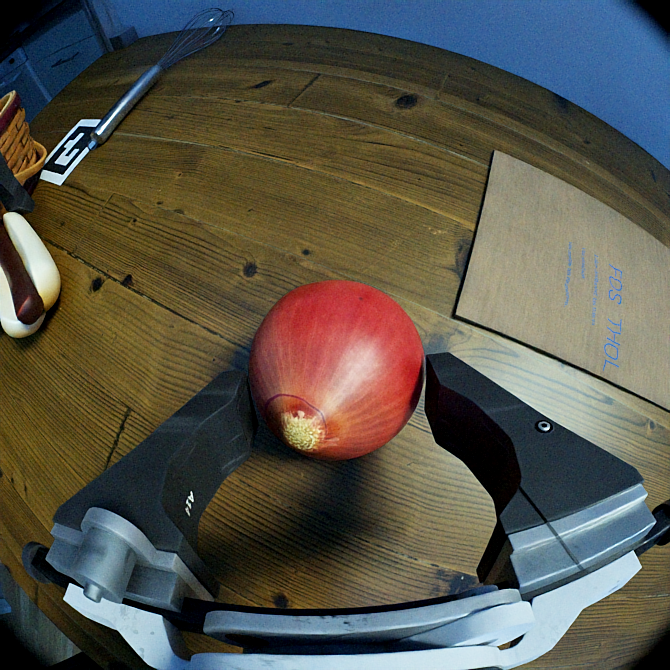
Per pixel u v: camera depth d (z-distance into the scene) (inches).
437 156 9.02
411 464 6.57
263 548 6.10
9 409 7.05
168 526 2.52
